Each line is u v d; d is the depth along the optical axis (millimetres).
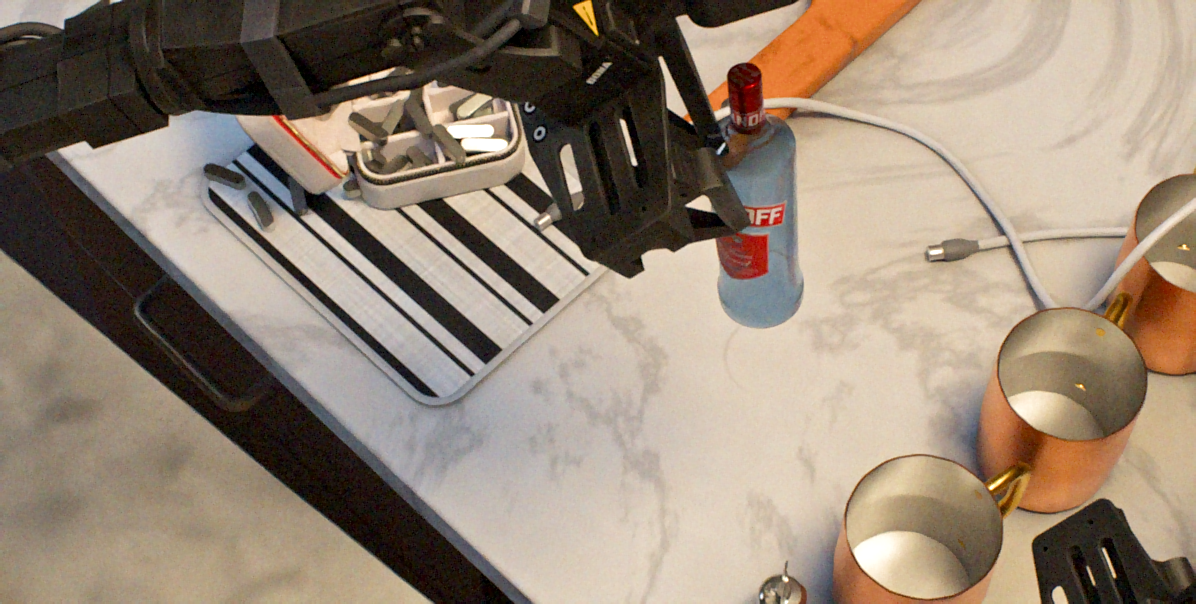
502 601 1343
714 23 752
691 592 1089
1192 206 1074
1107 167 1221
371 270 1192
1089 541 840
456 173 1195
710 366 1158
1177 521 1102
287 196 1219
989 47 1268
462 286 1185
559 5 740
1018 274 1184
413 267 1192
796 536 1104
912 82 1255
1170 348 1117
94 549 1163
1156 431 1130
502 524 1111
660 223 763
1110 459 1056
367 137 1201
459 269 1191
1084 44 1268
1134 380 1065
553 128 808
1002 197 1211
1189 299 1071
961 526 1066
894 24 1278
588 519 1112
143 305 1361
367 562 1156
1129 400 1079
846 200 1212
